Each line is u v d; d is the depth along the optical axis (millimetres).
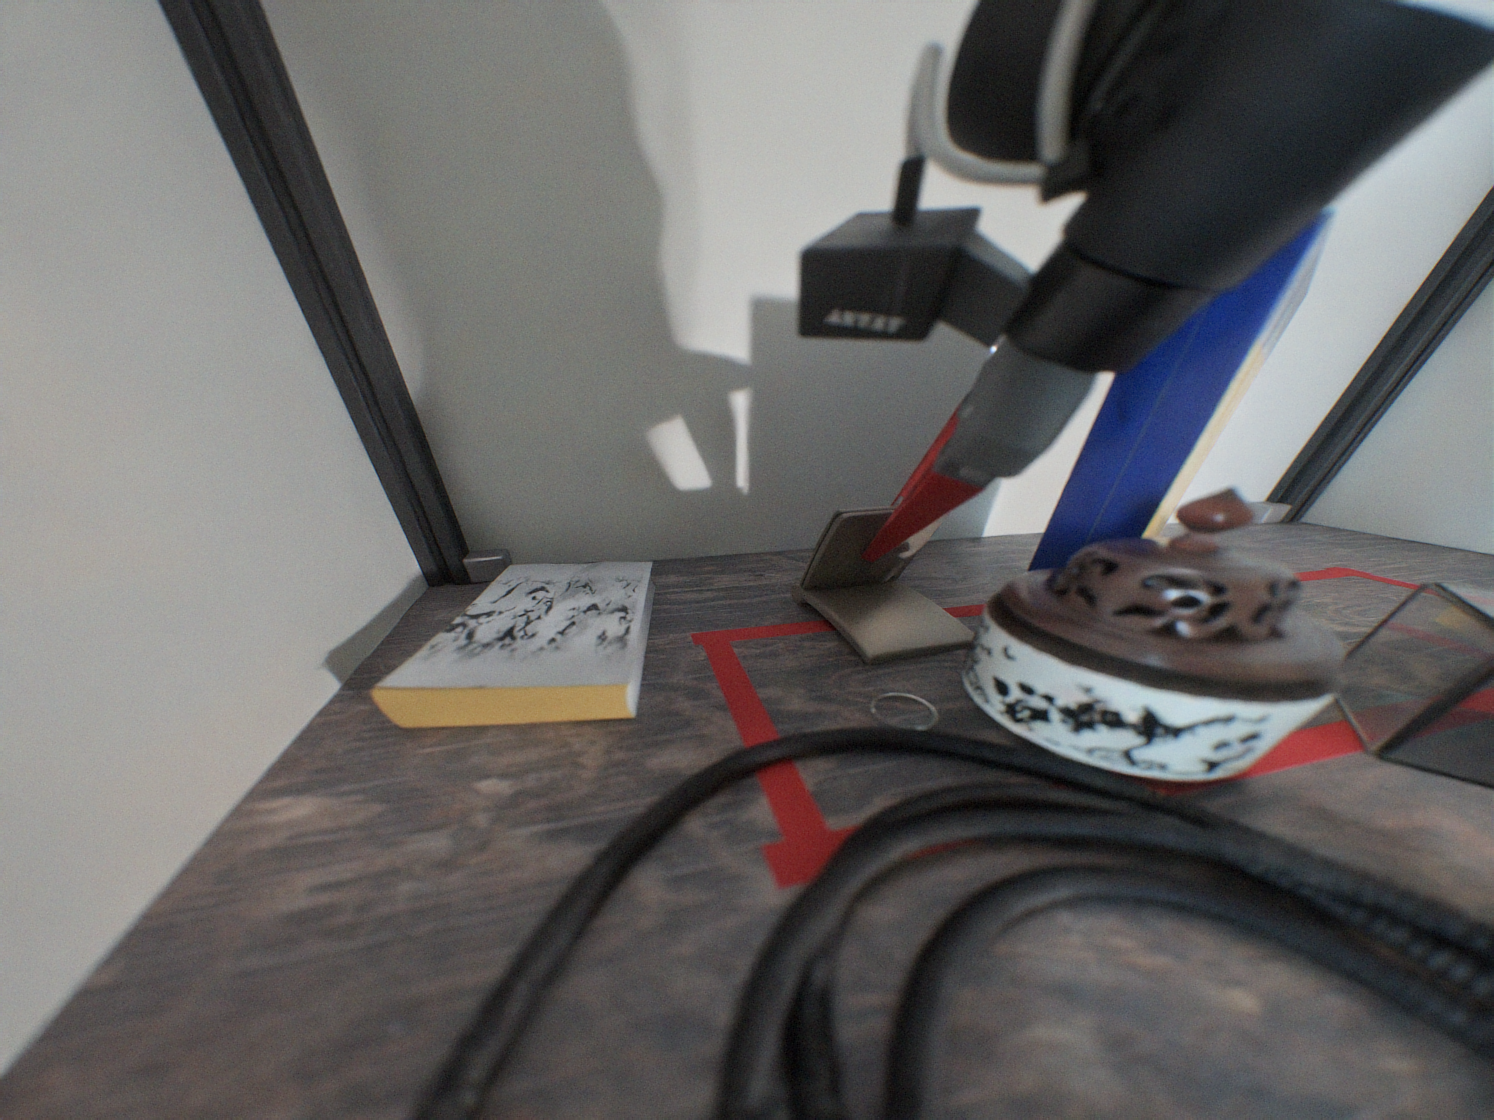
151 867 140
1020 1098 100
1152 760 165
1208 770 165
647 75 256
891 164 302
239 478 198
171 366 174
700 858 152
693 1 244
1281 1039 109
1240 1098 100
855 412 393
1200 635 153
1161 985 119
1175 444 203
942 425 417
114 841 132
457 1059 99
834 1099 93
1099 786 170
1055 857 152
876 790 178
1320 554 444
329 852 154
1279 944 128
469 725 214
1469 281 416
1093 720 167
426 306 292
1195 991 118
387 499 326
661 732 209
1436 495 467
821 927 117
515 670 214
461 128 253
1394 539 491
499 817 167
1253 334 176
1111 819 150
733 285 321
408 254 277
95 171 157
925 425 413
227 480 191
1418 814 167
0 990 105
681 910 136
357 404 291
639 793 177
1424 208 397
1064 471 477
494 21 234
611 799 174
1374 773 186
